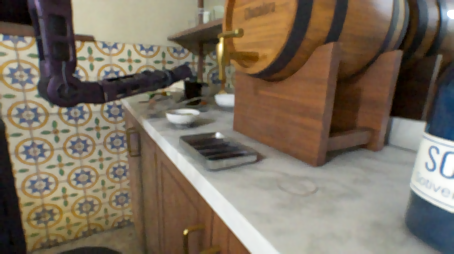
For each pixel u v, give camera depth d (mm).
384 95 509
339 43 393
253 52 481
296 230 263
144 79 755
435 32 511
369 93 535
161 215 755
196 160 451
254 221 276
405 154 528
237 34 394
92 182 1439
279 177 392
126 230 1550
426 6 521
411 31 546
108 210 1525
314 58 417
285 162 457
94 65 1308
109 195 1507
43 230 1369
